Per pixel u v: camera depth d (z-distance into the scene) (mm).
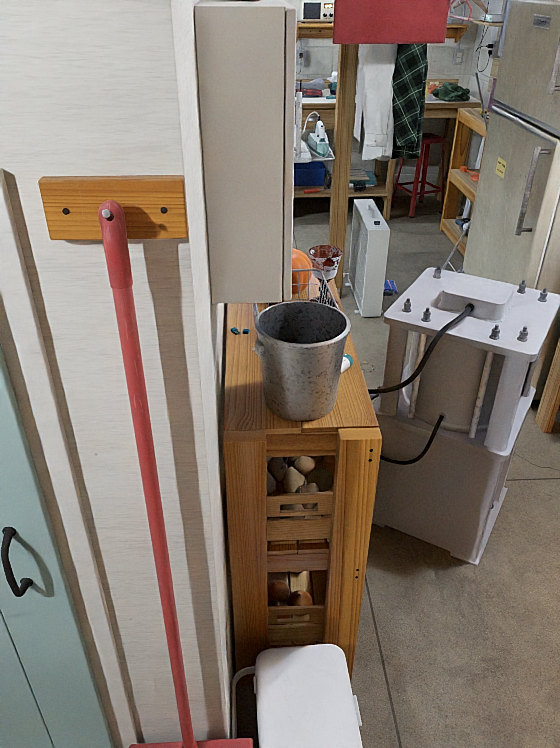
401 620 1930
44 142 670
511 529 2248
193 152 828
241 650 1654
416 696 1728
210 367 1075
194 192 827
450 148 5354
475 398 1868
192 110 829
